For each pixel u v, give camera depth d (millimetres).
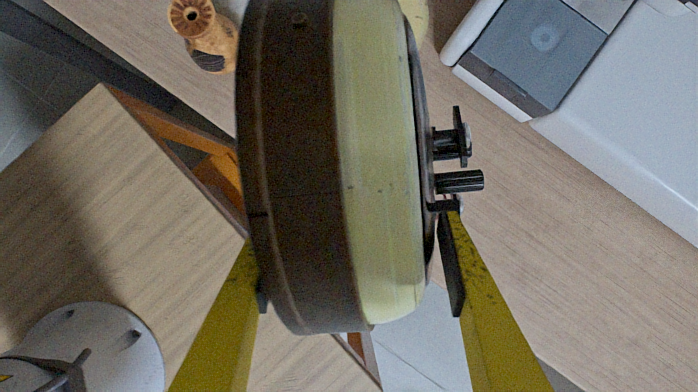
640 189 357
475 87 387
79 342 423
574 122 334
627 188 371
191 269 491
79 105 489
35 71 1144
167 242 491
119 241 491
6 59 1143
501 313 107
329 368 493
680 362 401
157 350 485
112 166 490
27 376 349
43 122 1145
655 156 332
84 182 490
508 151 399
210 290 491
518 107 367
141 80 941
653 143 332
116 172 490
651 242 400
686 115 331
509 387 92
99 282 491
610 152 336
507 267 400
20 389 333
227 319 105
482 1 331
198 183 517
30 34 619
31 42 630
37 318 491
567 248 400
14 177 490
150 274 491
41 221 490
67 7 397
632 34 331
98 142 490
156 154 490
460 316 118
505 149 399
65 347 407
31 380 347
